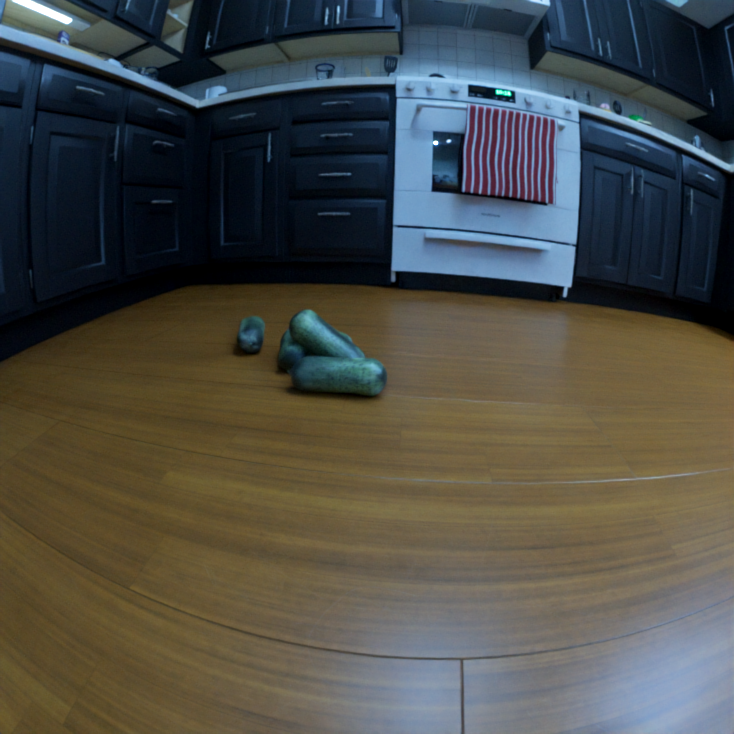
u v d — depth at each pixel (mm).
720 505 259
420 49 1510
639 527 263
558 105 1055
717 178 1030
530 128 1065
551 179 1129
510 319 1043
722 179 1034
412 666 170
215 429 427
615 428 442
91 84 609
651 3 844
